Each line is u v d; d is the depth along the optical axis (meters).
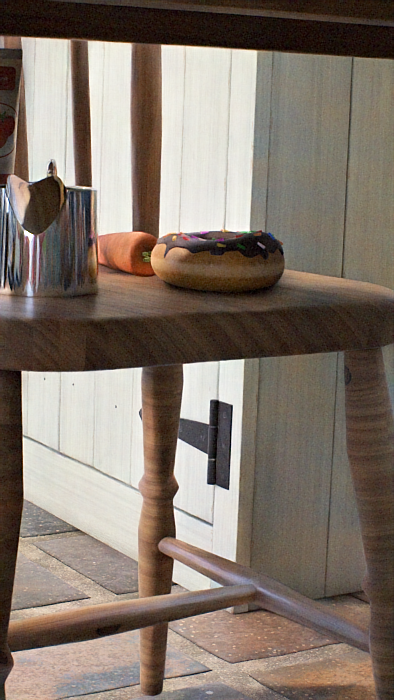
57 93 2.040
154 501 1.406
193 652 1.620
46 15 1.055
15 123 1.153
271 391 1.716
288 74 1.661
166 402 1.368
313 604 1.234
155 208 1.363
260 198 1.666
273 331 1.006
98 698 1.484
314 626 1.224
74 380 2.042
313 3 0.669
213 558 1.350
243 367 1.691
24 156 1.306
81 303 0.998
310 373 1.742
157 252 1.107
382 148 1.747
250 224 1.665
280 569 1.764
